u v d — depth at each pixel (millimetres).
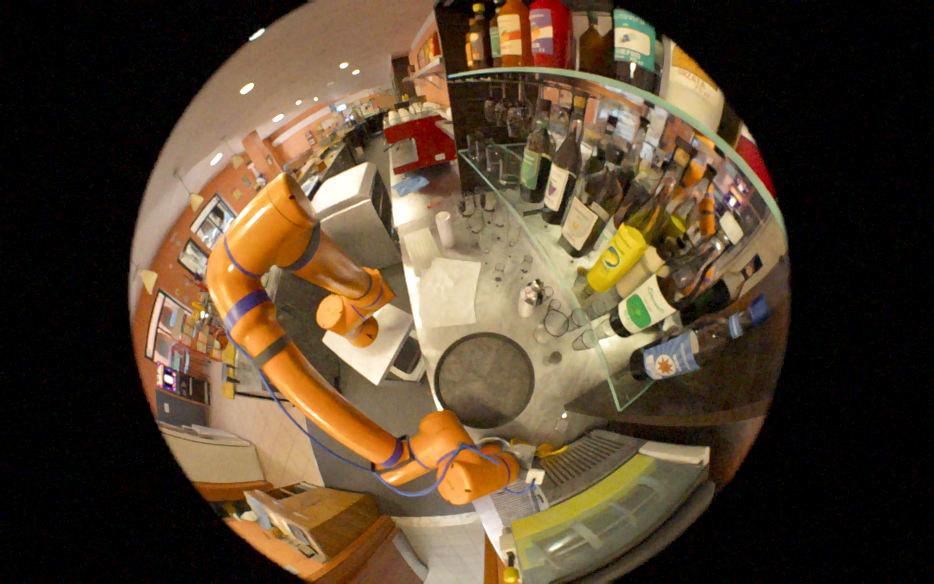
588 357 609
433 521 790
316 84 1012
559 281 731
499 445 499
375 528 567
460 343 692
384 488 977
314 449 1125
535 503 358
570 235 356
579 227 320
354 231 1486
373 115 4890
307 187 1756
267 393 728
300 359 246
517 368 628
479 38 191
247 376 659
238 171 2942
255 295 194
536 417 539
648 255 233
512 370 627
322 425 228
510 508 344
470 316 741
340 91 2479
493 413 563
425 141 1080
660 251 208
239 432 999
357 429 265
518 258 850
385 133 933
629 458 204
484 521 338
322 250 316
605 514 99
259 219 157
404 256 924
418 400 1389
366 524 576
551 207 397
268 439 1080
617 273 274
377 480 1018
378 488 973
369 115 4826
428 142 1093
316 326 1423
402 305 1813
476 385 617
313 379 248
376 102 5800
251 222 150
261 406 1302
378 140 5009
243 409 1228
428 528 738
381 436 298
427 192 1180
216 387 1323
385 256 1879
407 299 1839
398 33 462
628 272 298
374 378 811
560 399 555
